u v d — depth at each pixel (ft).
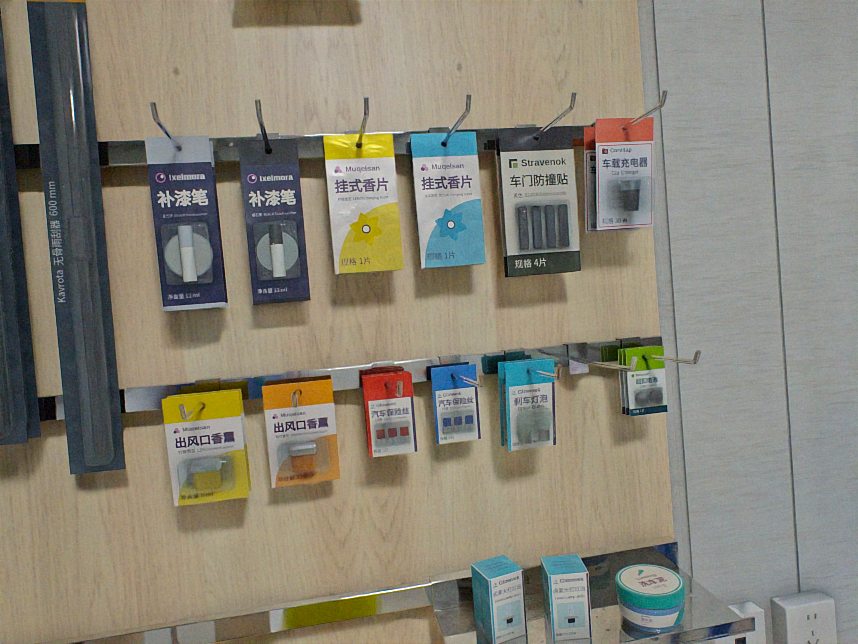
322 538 2.797
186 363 2.680
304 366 2.769
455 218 2.662
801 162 3.261
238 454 2.450
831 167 3.294
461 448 2.903
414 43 2.830
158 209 2.390
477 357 2.777
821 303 3.298
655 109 2.408
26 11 2.545
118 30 2.608
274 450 2.569
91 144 2.420
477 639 2.526
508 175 2.667
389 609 2.727
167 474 2.675
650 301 3.059
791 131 3.248
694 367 3.173
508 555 2.953
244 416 2.727
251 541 2.742
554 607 2.464
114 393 2.478
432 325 2.868
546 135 2.689
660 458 3.084
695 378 3.175
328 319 2.784
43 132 2.388
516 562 2.871
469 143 2.669
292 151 2.544
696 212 3.159
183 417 2.075
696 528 3.192
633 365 2.353
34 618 2.592
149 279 2.648
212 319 2.696
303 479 2.607
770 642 3.281
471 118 2.883
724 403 3.207
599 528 3.033
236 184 2.703
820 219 3.288
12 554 2.573
